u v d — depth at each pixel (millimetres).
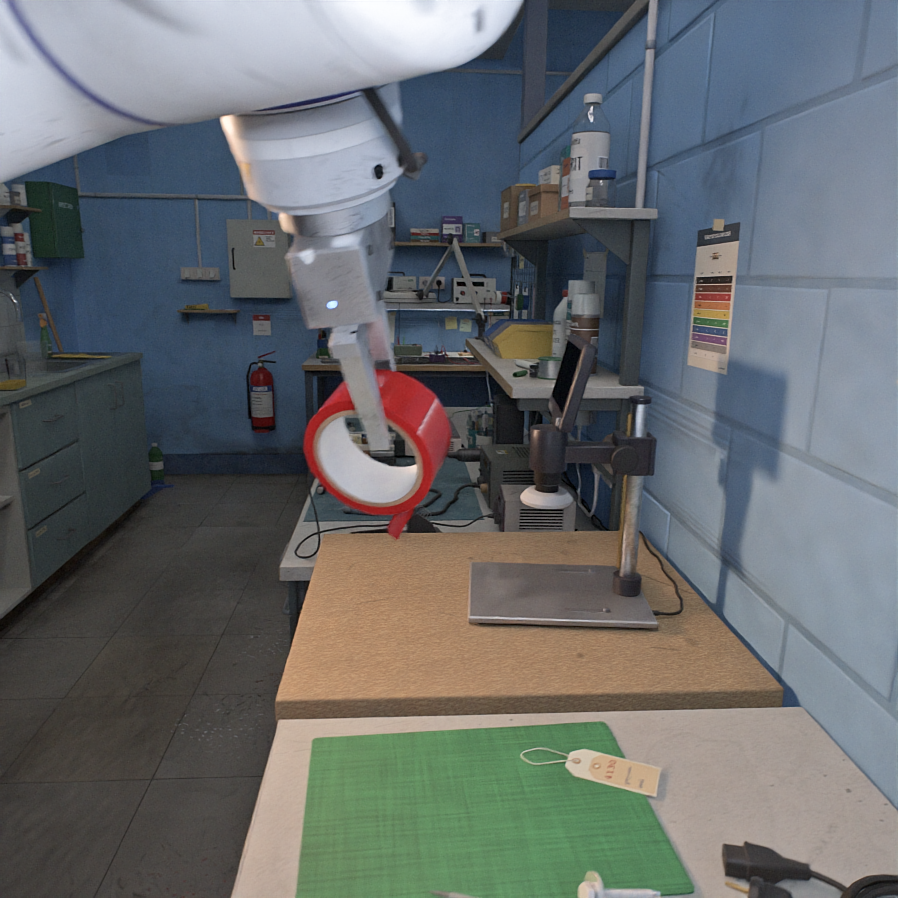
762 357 952
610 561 1251
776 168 915
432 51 185
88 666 2532
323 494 1864
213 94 225
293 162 382
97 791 1928
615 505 1438
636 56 1458
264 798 696
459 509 1760
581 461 1042
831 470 803
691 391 1185
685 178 1210
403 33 176
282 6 174
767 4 939
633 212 1298
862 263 746
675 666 919
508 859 625
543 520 1526
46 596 3059
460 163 4539
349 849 633
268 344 4727
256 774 2000
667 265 1292
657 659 936
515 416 1997
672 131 1265
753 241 975
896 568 695
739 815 682
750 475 986
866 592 740
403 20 173
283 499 4383
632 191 1484
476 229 4509
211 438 4849
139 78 227
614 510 1441
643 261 1330
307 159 380
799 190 862
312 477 4269
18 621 2846
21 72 243
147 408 4777
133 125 273
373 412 484
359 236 414
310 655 935
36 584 2897
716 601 1094
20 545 2842
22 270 3872
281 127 369
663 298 1313
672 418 1269
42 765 2026
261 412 4657
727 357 1050
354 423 2727
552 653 947
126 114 257
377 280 441
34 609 2943
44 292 4211
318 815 672
